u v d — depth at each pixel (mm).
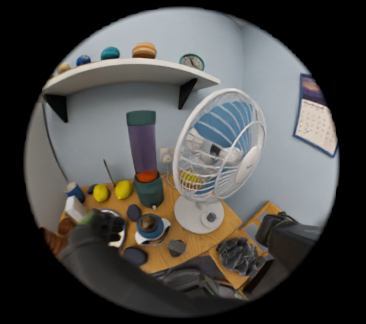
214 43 221
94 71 94
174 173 126
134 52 126
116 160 395
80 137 250
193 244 210
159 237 173
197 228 248
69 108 158
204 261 599
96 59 108
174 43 192
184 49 227
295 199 254
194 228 249
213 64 316
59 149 195
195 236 236
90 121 249
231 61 321
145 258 144
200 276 351
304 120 165
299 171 245
